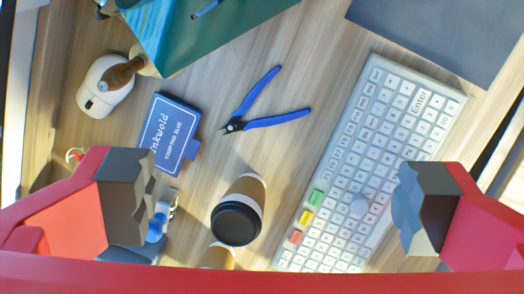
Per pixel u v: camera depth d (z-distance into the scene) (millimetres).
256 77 554
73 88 611
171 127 587
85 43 577
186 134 588
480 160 1333
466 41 482
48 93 581
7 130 546
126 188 88
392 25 492
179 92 582
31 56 534
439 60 498
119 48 571
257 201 548
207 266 610
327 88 543
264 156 600
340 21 504
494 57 483
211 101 580
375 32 499
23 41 502
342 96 543
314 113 560
